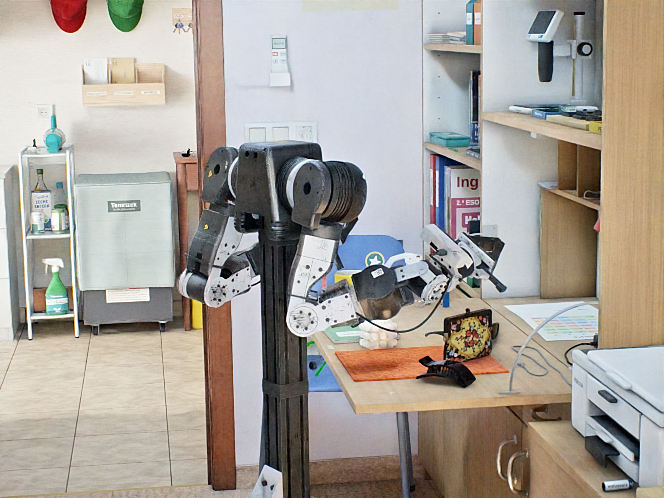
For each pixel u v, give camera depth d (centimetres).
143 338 619.4
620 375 216.6
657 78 241.0
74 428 481.1
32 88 639.0
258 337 408.4
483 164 329.7
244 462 414.3
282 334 234.7
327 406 415.3
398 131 404.3
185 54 647.0
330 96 399.5
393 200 407.6
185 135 653.4
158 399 517.0
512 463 291.9
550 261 332.3
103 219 610.9
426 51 398.2
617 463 218.7
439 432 387.1
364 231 407.8
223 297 246.1
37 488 418.6
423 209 406.1
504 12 324.2
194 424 483.6
